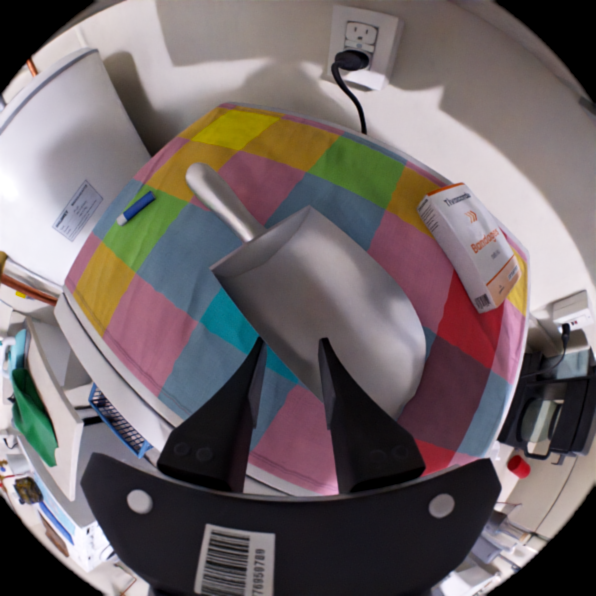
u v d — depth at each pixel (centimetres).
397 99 19.6
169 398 12.5
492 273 12.4
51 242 22.3
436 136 21.4
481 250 12.9
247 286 13.1
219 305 14.3
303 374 10.5
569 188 8.9
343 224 16.0
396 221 16.2
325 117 28.8
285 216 16.2
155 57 20.1
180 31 13.8
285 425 12.3
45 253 22.3
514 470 23.8
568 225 12.6
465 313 14.2
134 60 19.6
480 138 16.6
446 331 13.8
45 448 25.0
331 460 11.5
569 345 24.5
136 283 14.7
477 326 13.9
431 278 15.0
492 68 6.2
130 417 12.0
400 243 15.7
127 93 32.3
